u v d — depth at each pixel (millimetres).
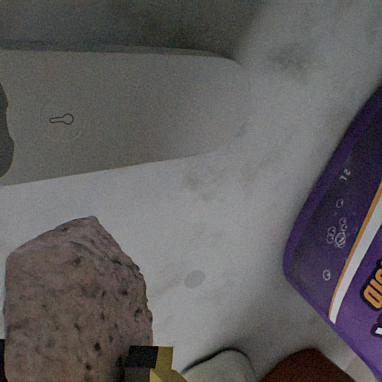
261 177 226
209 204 220
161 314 253
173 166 195
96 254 141
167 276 236
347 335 234
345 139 234
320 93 212
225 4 163
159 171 193
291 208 253
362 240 219
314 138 228
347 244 226
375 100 224
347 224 226
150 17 153
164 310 252
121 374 145
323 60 201
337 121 229
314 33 190
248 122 201
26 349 109
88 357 126
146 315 169
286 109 208
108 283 141
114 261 155
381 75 225
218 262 250
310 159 236
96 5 143
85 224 164
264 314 308
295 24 183
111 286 142
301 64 196
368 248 216
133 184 190
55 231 153
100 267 137
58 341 115
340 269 229
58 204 179
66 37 144
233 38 173
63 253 132
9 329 113
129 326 153
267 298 298
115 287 146
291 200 249
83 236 153
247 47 178
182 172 200
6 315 115
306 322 347
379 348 213
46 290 122
